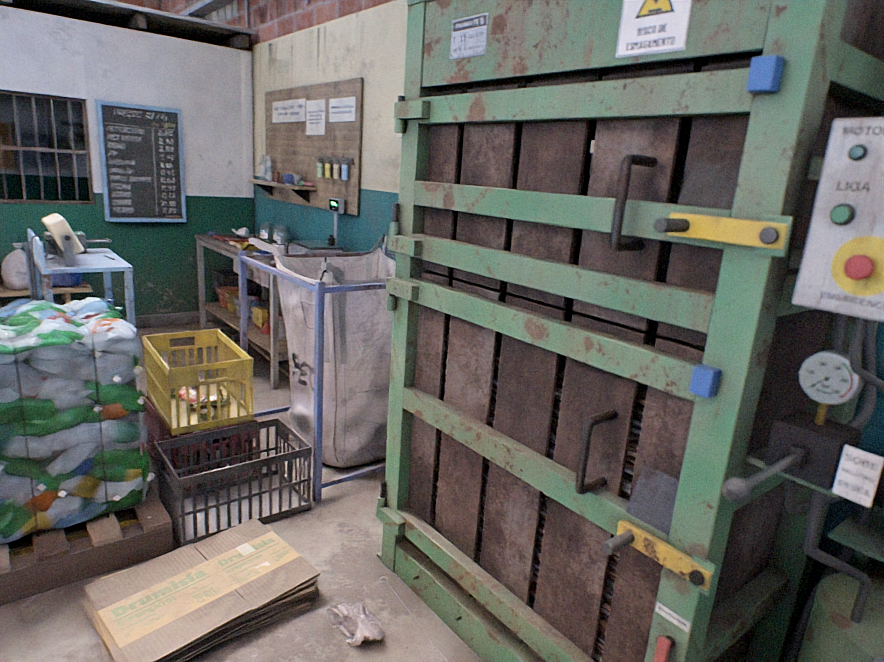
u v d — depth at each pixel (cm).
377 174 382.4
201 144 510.1
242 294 316.1
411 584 216.3
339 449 294.1
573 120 141.7
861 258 94.9
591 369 146.2
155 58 473.3
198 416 259.4
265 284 385.6
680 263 124.7
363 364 286.2
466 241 178.1
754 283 108.5
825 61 100.0
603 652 153.1
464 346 184.2
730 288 112.1
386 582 219.8
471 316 172.6
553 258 152.0
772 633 177.8
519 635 171.2
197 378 254.9
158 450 243.3
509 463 166.6
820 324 153.6
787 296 120.6
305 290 279.2
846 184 98.4
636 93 123.2
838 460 107.1
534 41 143.5
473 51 160.2
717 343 115.2
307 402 304.8
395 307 202.0
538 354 159.8
